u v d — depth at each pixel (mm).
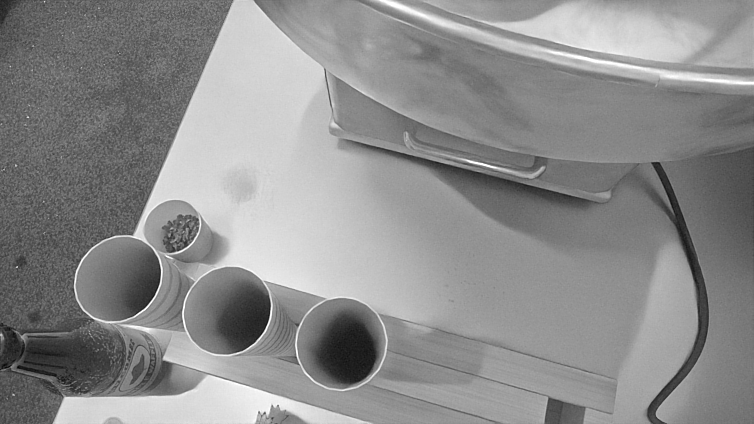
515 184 606
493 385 418
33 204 1452
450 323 560
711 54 404
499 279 573
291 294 440
